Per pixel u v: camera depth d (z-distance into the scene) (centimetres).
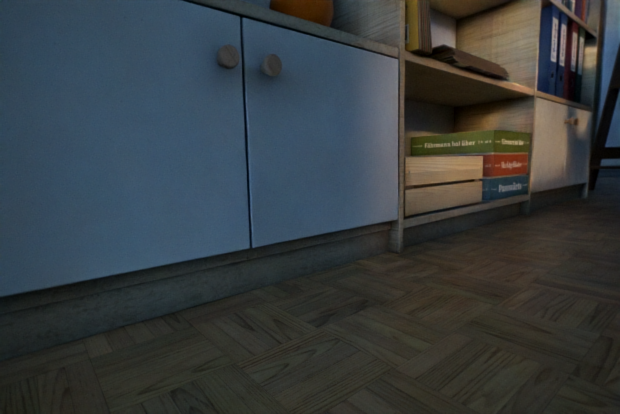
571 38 149.6
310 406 30.9
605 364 35.9
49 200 38.9
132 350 41.3
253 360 38.5
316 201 63.9
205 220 50.7
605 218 120.2
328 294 57.3
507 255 77.5
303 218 62.2
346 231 72.5
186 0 47.2
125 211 43.9
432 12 134.3
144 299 48.9
